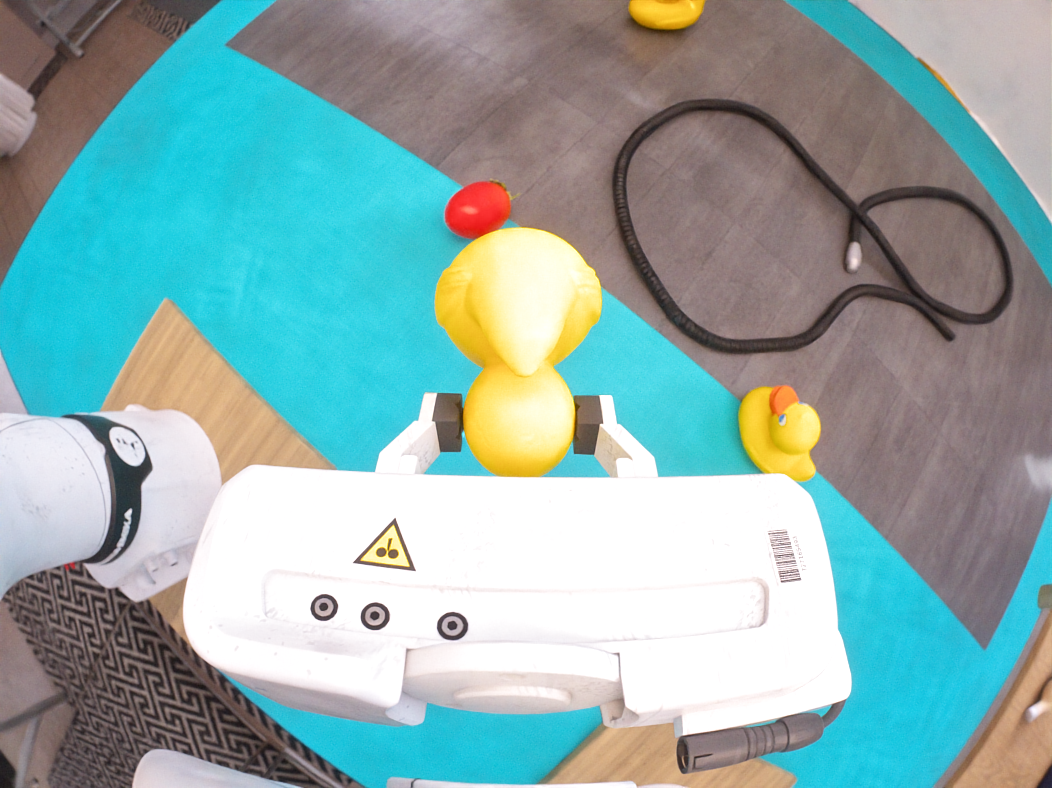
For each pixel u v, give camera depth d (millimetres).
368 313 434
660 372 437
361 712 109
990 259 469
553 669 97
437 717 401
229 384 408
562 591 126
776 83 476
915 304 444
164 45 1392
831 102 478
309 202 443
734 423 435
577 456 428
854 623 419
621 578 126
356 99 455
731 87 471
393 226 443
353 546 130
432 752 396
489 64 463
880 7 486
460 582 125
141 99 454
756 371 439
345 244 440
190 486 358
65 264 430
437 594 124
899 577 425
